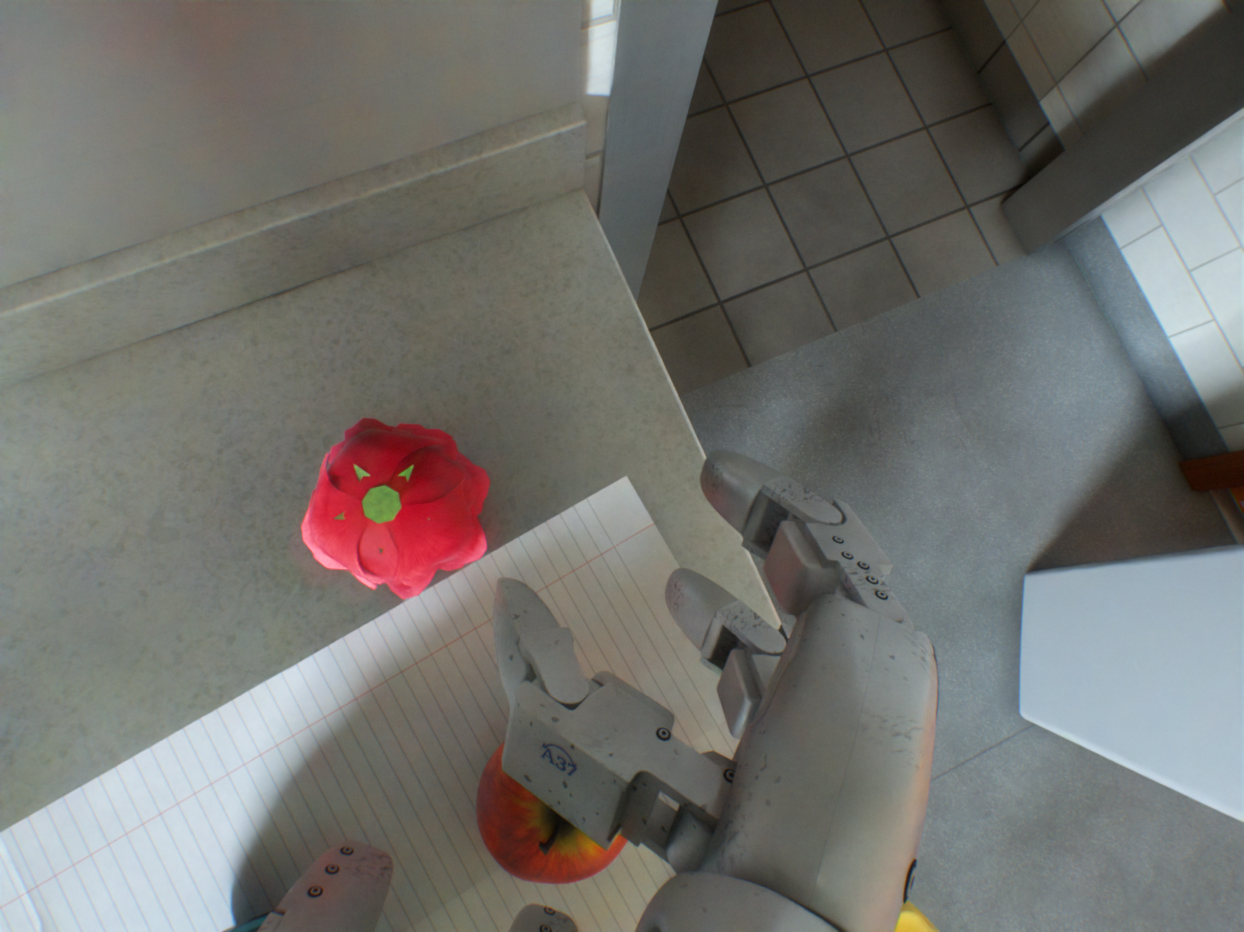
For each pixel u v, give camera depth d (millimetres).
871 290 1399
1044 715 1216
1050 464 1378
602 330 385
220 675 336
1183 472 1402
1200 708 898
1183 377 1339
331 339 368
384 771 336
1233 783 843
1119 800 1283
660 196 484
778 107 1445
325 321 369
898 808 135
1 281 292
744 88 1444
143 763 326
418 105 297
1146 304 1351
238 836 325
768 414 1333
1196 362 1303
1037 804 1265
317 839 328
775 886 126
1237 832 1296
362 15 244
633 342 385
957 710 1278
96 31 211
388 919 326
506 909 332
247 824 326
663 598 364
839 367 1365
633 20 308
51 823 318
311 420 360
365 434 312
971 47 1495
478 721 344
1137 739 1000
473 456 366
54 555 337
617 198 460
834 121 1454
